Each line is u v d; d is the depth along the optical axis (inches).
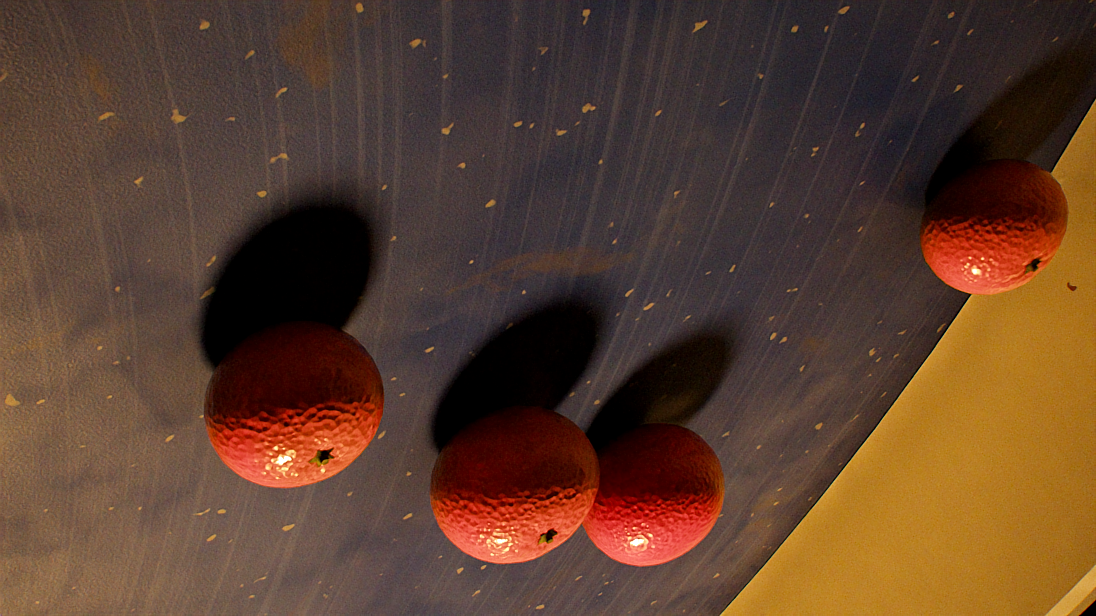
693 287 20.87
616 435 22.71
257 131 14.41
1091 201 23.70
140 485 17.79
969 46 19.77
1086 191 23.69
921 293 24.82
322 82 14.36
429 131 15.66
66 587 18.62
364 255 16.66
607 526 22.08
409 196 16.29
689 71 17.13
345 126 14.97
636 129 17.45
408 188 16.18
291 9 13.49
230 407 15.73
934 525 28.18
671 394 22.99
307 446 15.86
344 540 21.27
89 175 13.76
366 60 14.43
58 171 13.54
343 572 21.97
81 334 15.31
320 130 14.83
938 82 20.06
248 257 15.71
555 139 16.83
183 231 14.93
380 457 20.07
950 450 27.46
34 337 14.99
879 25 18.36
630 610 29.02
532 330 19.60
